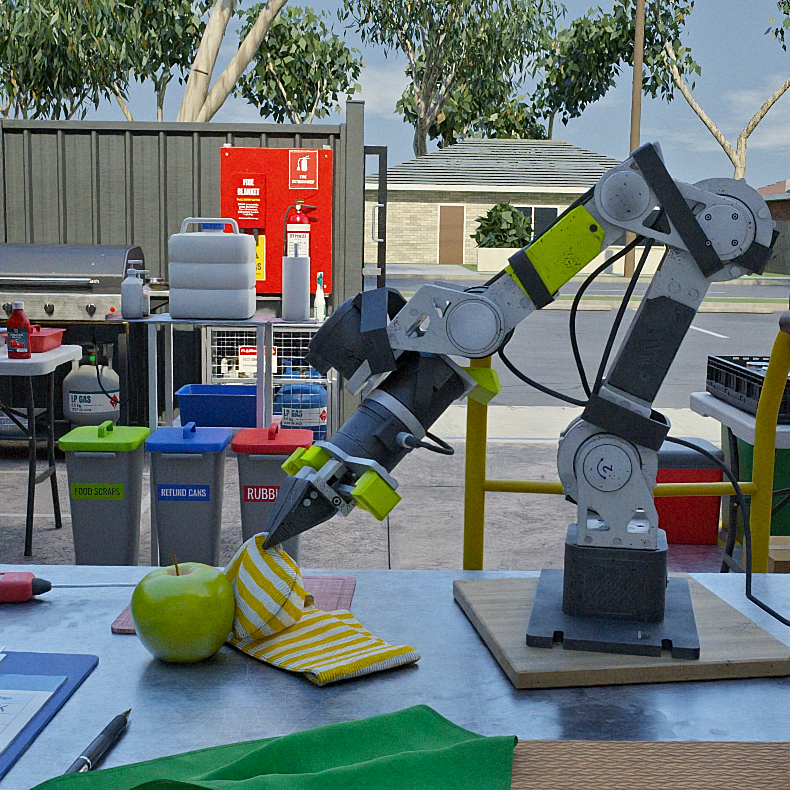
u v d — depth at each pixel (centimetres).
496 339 89.7
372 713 78.6
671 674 84.6
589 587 91.2
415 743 72.7
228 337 617.9
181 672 85.2
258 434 392.8
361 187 654.9
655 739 75.3
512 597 99.3
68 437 381.2
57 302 577.6
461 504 525.8
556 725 77.2
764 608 95.6
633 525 94.3
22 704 77.6
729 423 318.0
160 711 78.3
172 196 657.6
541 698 81.6
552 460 630.7
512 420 762.0
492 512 511.8
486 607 96.5
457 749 69.5
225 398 443.8
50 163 653.9
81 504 379.3
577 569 91.2
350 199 655.7
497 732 76.0
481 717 78.3
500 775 68.1
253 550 89.9
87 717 77.1
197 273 404.8
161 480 378.2
